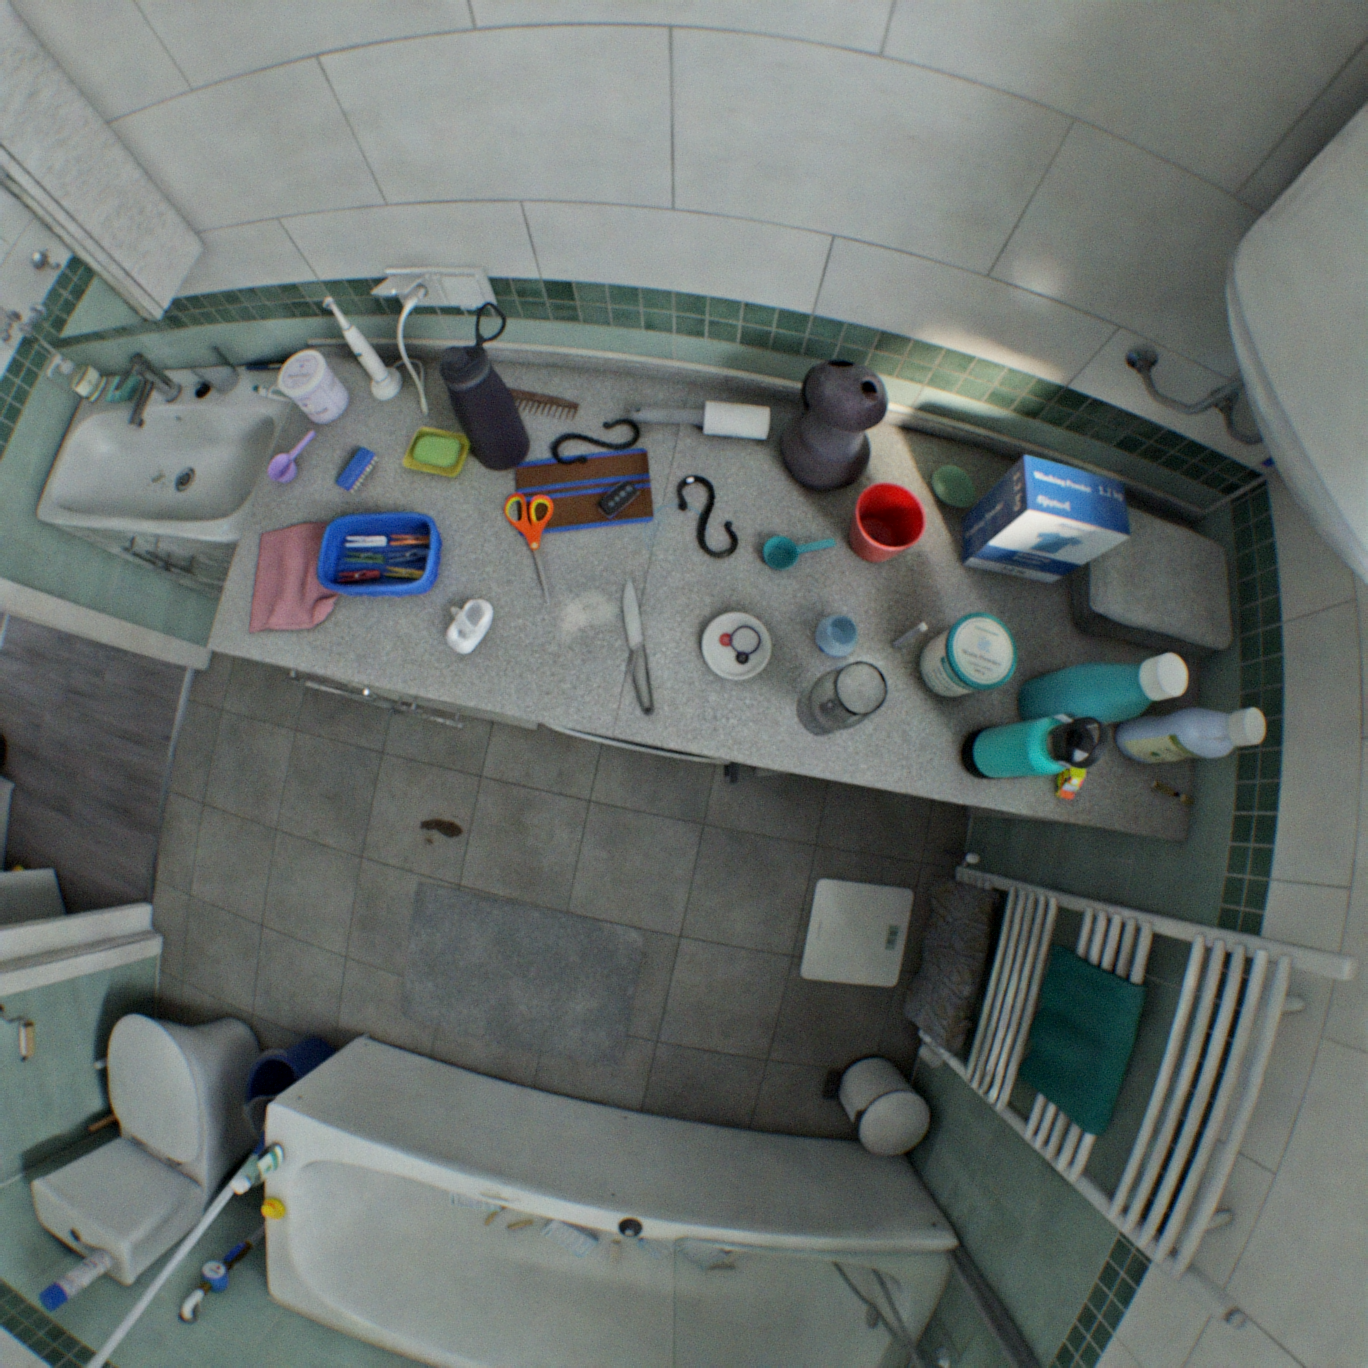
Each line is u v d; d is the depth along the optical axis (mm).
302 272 791
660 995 1693
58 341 932
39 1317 619
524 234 703
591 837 1762
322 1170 1230
